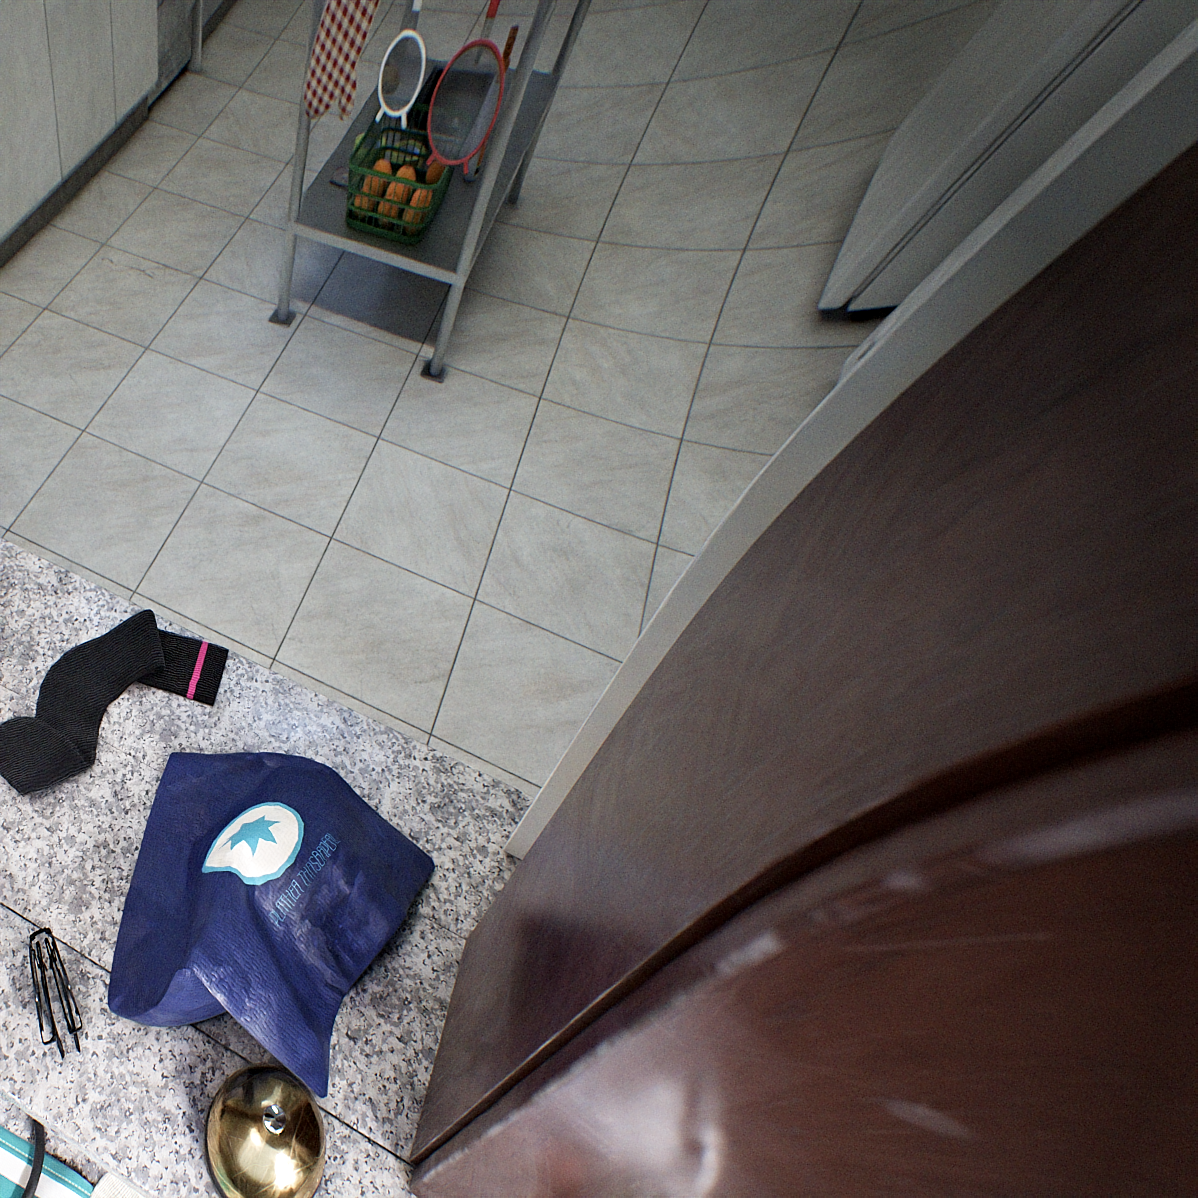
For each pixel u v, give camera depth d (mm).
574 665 2035
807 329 2682
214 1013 533
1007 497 207
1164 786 158
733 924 222
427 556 2223
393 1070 538
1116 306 223
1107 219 247
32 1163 641
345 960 554
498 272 2954
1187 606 166
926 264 2565
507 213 3151
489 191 2241
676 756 294
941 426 243
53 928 585
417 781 652
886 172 2814
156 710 685
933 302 324
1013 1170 225
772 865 209
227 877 534
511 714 1956
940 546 214
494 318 2809
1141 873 165
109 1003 555
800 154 3120
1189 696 161
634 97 3461
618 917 293
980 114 2475
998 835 170
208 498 2331
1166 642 164
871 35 3349
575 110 3473
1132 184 308
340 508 2316
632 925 278
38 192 2902
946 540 213
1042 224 313
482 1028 439
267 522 2284
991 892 175
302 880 555
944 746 180
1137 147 305
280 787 611
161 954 550
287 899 558
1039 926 177
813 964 205
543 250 3018
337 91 2213
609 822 344
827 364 2593
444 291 2893
